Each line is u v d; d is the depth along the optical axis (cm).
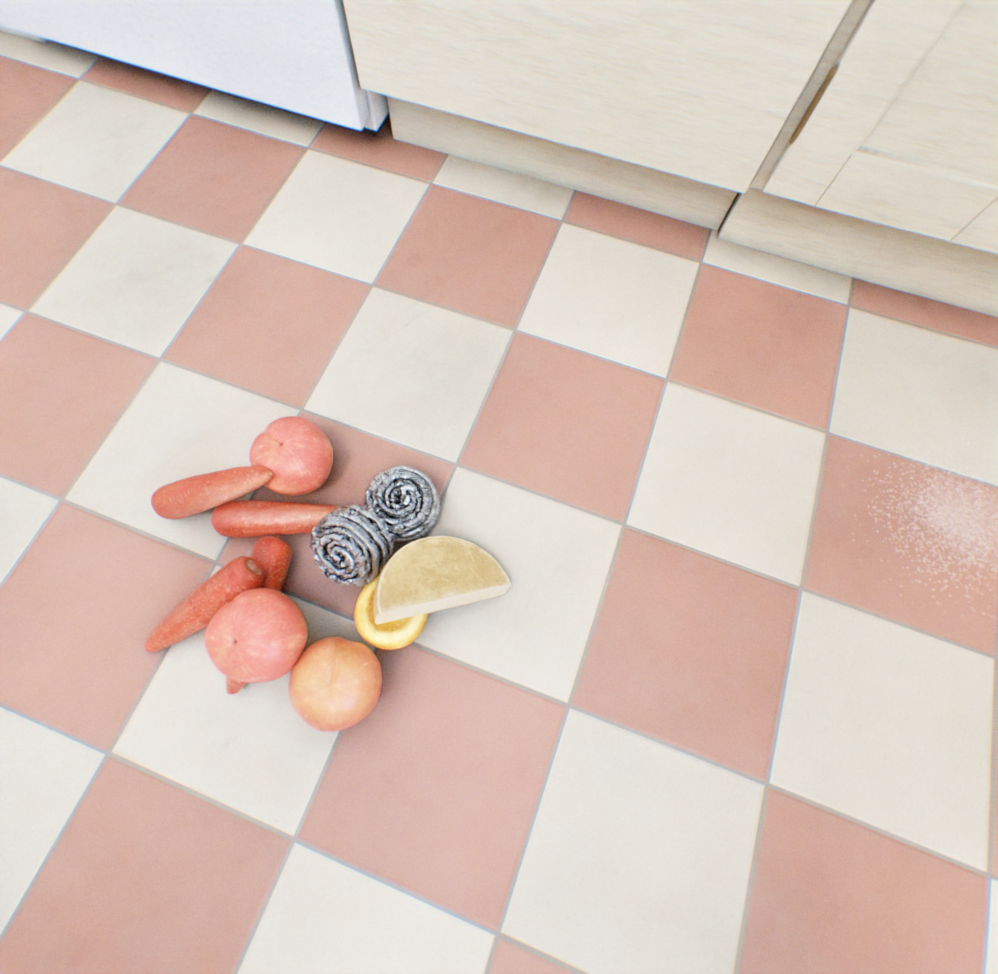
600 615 52.1
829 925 43.4
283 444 50.6
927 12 40.2
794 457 58.0
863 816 46.1
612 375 61.5
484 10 50.9
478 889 44.2
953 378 61.6
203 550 54.2
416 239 68.5
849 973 42.4
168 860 44.8
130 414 59.5
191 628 47.9
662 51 48.6
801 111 50.4
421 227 69.2
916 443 58.7
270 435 50.9
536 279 66.3
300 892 44.1
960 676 50.2
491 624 51.8
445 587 47.9
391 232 68.9
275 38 61.2
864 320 64.5
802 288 66.1
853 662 50.6
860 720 48.8
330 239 68.5
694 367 62.0
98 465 57.4
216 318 64.1
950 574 53.6
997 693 49.7
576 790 46.8
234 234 68.7
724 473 57.3
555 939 43.0
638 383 61.2
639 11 46.6
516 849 45.2
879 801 46.5
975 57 41.9
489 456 57.9
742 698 49.4
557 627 51.7
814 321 64.4
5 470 57.1
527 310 64.6
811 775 47.2
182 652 50.7
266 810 46.1
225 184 71.7
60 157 73.2
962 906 43.9
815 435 59.0
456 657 50.7
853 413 60.0
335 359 62.1
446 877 44.5
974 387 61.2
